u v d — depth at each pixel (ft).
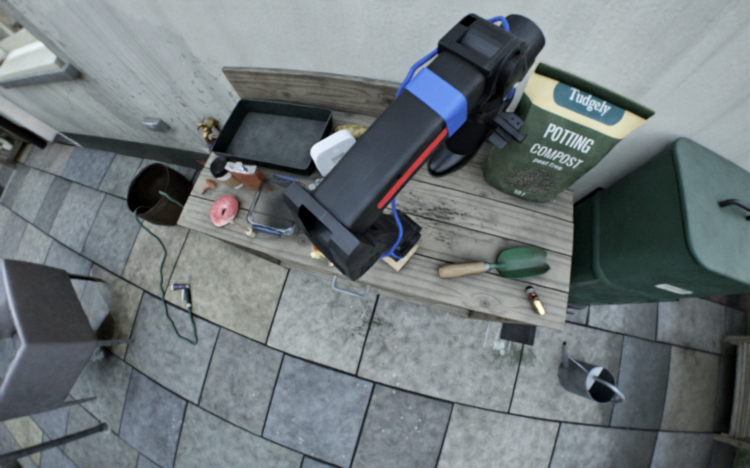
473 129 1.649
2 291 2.810
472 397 4.263
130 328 4.756
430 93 0.669
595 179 2.448
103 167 6.061
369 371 4.461
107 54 2.240
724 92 1.049
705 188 1.328
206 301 4.891
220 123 3.472
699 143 1.480
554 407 4.111
